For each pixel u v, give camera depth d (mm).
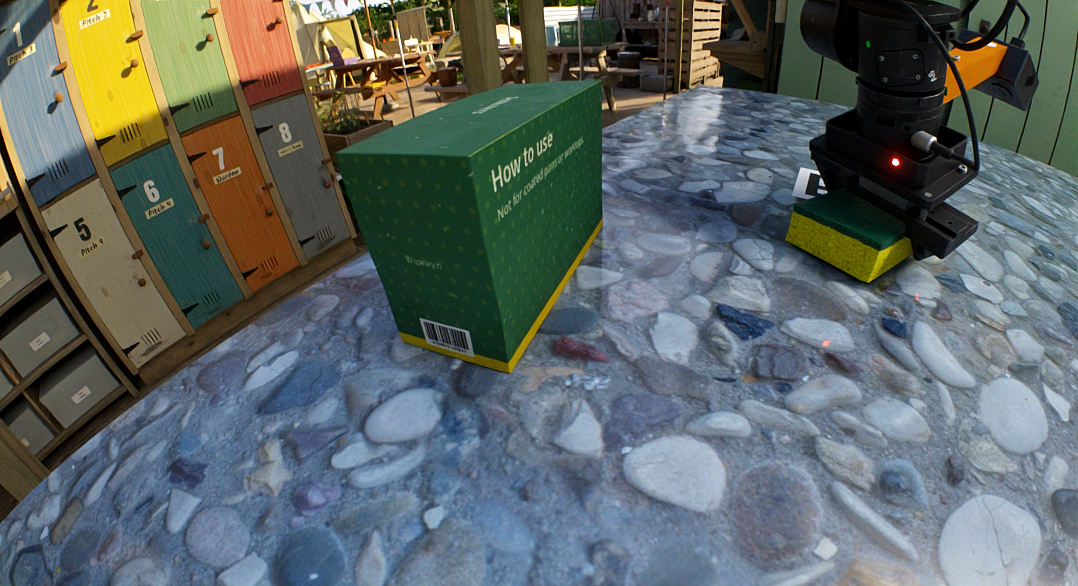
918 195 198
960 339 183
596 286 252
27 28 535
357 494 147
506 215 166
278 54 1385
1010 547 90
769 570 113
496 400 185
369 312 245
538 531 134
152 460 152
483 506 143
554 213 219
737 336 207
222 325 1551
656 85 5027
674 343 207
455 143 148
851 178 253
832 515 125
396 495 147
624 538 130
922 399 158
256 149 1448
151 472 146
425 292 188
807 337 201
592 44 3262
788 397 172
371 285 270
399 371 203
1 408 696
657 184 377
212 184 1338
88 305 1011
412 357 211
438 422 176
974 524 104
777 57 900
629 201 350
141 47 938
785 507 131
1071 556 70
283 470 155
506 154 156
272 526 133
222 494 142
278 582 115
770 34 1142
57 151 796
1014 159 464
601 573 120
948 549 101
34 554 87
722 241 286
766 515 130
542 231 208
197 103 1190
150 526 123
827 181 303
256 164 1468
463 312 185
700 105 657
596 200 286
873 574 103
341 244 1978
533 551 128
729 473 146
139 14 881
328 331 232
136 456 153
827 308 218
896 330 197
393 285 195
